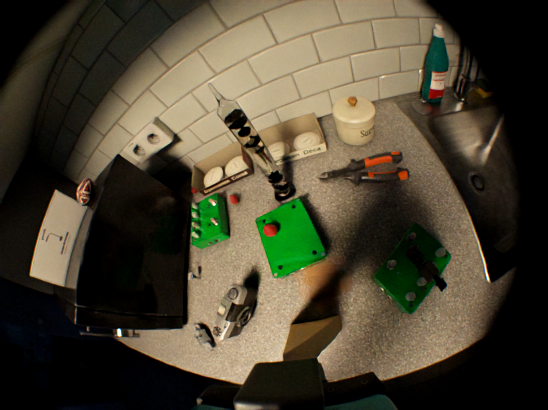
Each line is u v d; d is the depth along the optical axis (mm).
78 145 420
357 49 254
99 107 336
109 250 275
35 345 1433
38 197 405
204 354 331
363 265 266
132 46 231
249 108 417
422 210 237
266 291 334
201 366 320
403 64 249
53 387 1036
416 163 267
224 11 205
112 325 229
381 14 160
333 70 313
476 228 154
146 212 381
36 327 855
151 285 337
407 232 217
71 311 192
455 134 276
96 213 268
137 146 461
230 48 278
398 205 267
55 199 252
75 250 267
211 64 307
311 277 304
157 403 1132
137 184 373
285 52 287
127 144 446
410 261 199
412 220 243
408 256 192
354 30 215
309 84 354
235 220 441
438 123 270
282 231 311
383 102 355
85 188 287
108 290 249
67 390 1293
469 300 127
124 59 251
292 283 317
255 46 276
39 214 403
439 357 121
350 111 304
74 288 203
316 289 291
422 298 167
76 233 297
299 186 392
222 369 298
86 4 98
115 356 1700
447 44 135
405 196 264
